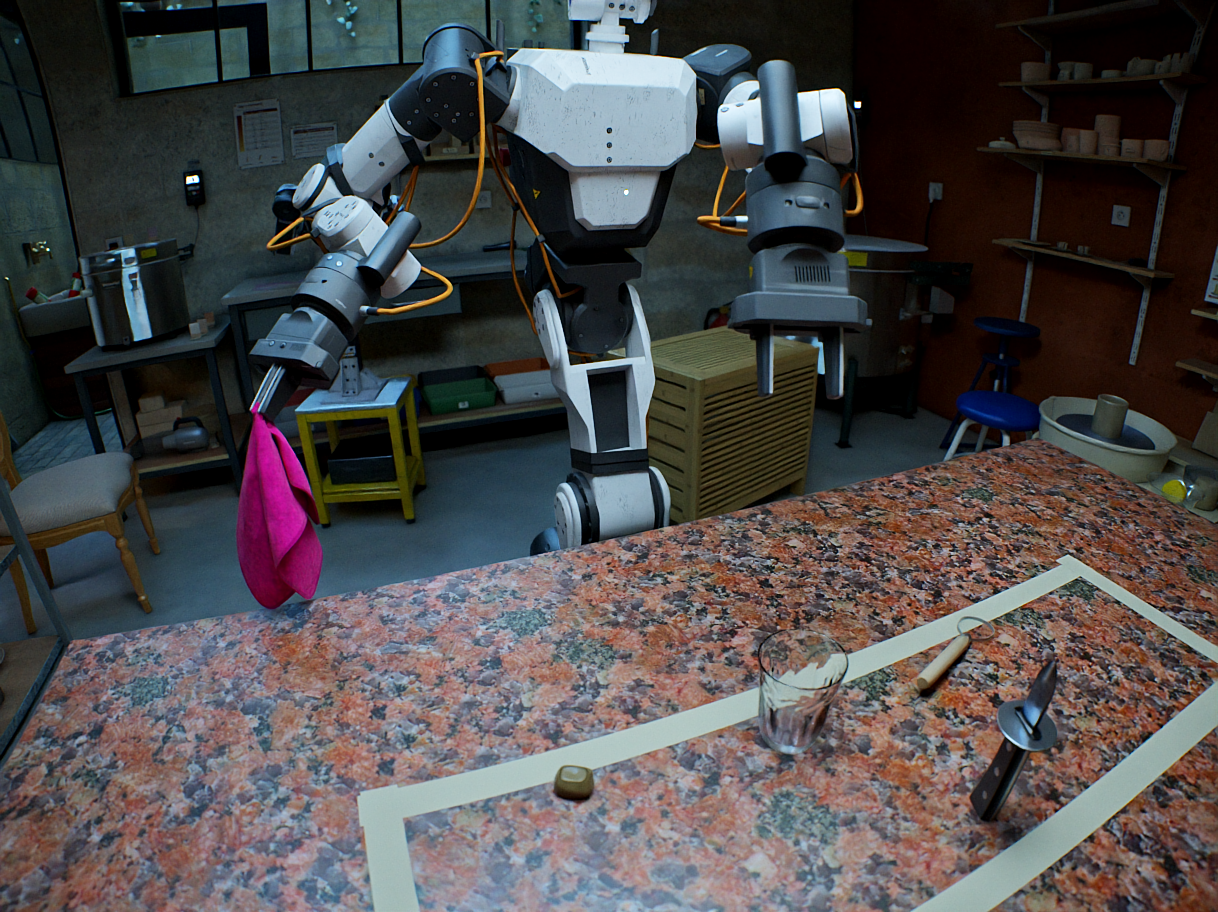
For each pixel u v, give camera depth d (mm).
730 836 465
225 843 435
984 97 2585
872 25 3106
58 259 3816
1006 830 436
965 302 3019
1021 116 2427
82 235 2326
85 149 2198
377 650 673
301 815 471
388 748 548
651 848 458
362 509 2462
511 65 869
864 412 3374
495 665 655
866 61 3232
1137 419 1758
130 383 2608
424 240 2945
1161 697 539
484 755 545
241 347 2304
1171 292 1977
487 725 578
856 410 3403
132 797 461
